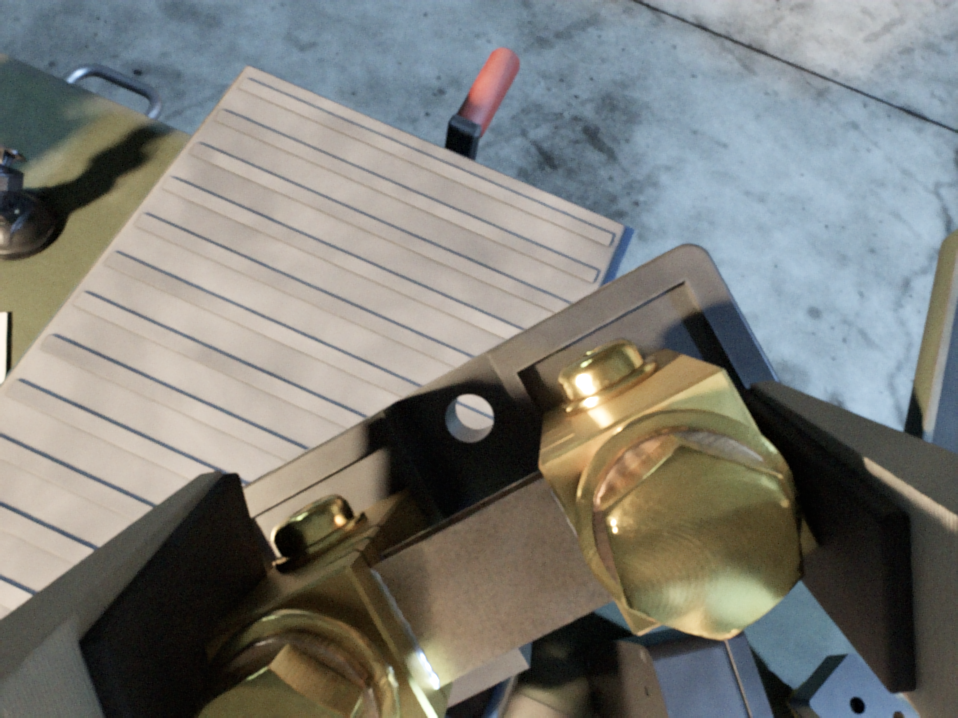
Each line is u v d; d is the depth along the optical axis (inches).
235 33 50.93
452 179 15.58
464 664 2.85
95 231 20.06
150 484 12.54
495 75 18.60
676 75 54.21
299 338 13.81
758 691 13.14
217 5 51.68
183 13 51.06
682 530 2.11
